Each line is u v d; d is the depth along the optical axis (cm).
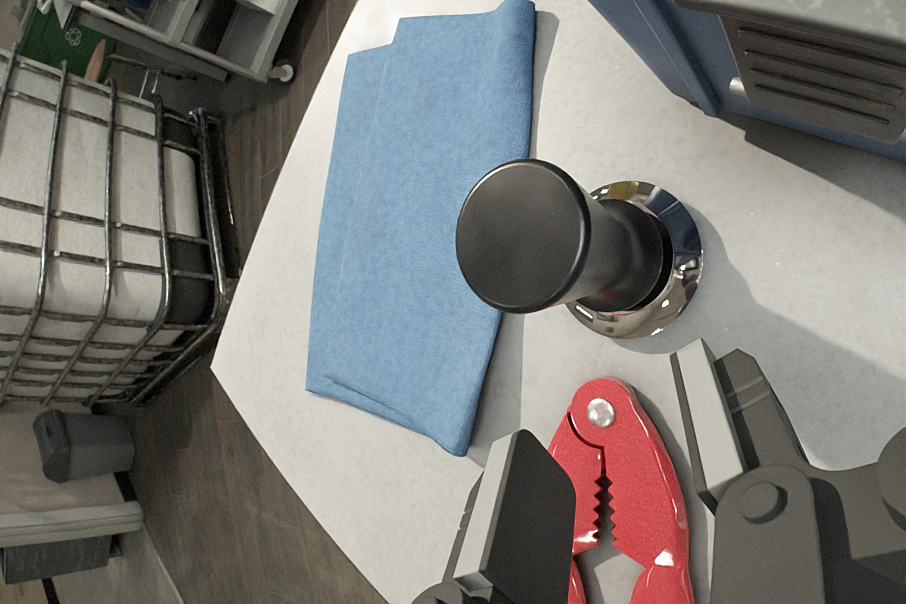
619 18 14.5
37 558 155.5
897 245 15.4
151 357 176.2
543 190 12.9
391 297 26.0
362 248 27.7
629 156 21.8
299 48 192.9
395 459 24.0
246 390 31.6
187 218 172.5
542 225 12.7
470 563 6.7
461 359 22.5
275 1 179.3
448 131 26.6
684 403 7.4
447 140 26.5
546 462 9.8
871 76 7.6
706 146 20.1
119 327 141.9
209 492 164.1
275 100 193.0
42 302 111.5
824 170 17.4
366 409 25.3
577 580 17.1
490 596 6.3
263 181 184.0
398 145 28.2
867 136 10.3
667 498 16.3
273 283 32.4
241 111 206.6
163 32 156.8
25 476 164.2
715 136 20.0
